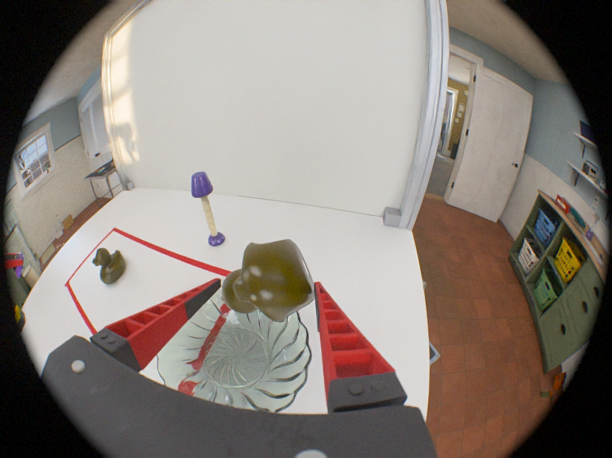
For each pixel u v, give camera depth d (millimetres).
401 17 198
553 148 769
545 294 728
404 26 212
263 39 299
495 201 1882
